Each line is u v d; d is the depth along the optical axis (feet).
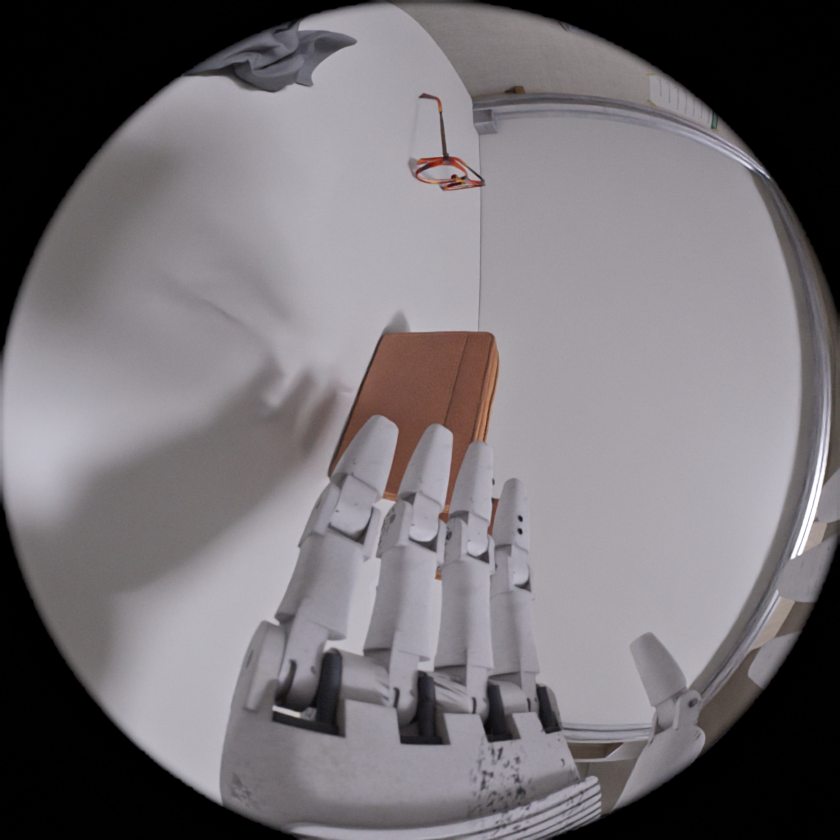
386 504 0.801
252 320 0.380
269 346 0.416
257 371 0.403
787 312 0.687
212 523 0.348
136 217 0.181
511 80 1.623
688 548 1.112
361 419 0.595
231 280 0.334
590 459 1.308
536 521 1.451
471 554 0.282
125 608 0.206
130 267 0.200
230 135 0.239
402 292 0.755
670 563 1.159
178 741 0.175
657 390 1.136
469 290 1.272
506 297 1.376
